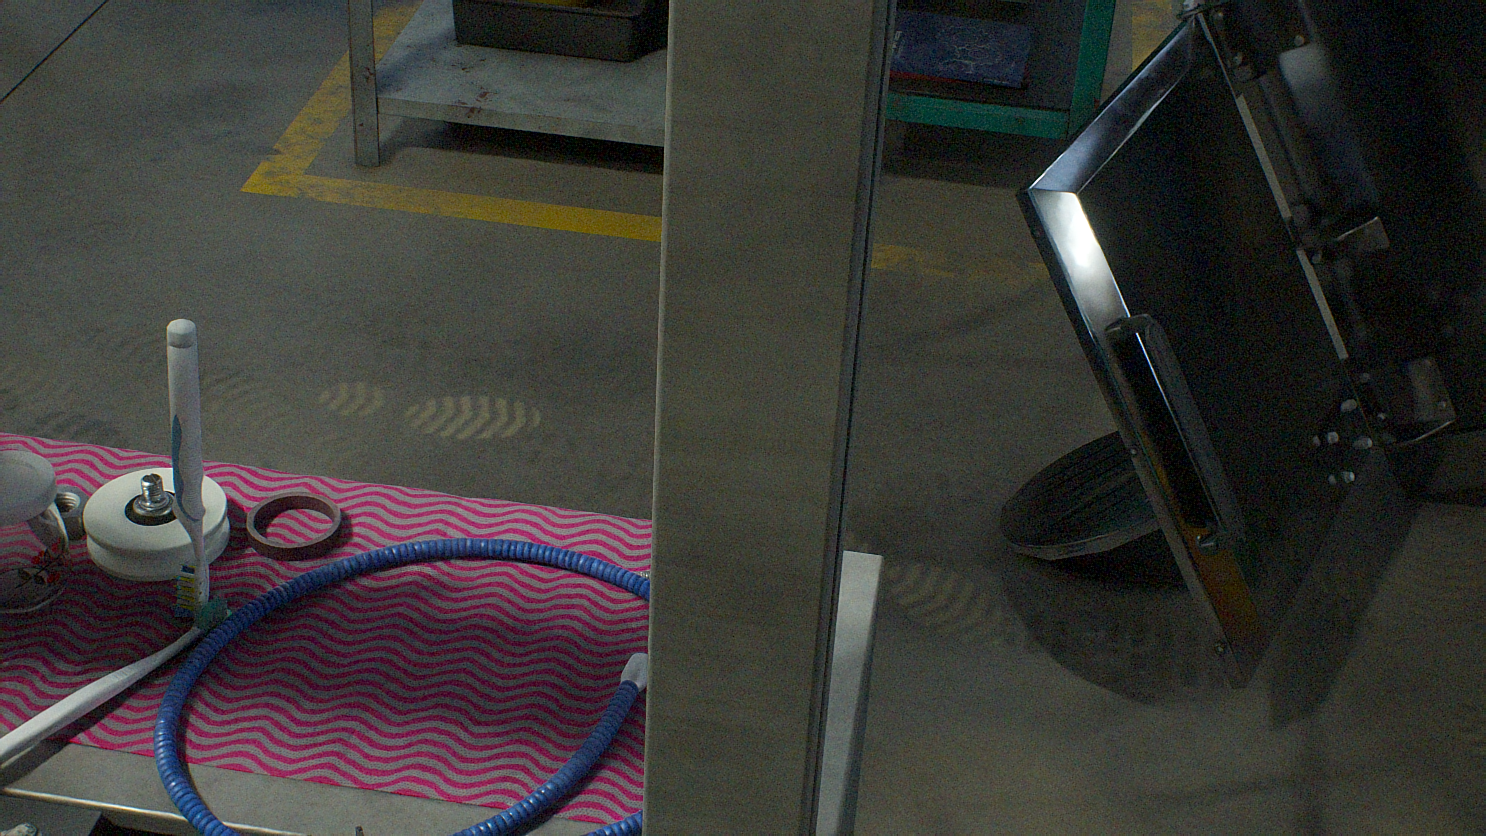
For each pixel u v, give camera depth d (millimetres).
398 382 2798
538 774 1065
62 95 3451
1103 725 2311
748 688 849
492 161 3336
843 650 1160
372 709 1098
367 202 3203
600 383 2822
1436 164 2459
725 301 750
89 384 2754
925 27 3307
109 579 1173
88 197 3170
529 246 3117
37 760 1054
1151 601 2497
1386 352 2607
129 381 2765
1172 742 2294
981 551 2560
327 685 1111
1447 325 2550
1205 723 2322
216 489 1210
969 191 3339
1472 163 2438
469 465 2650
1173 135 2288
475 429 2717
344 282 3003
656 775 883
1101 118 2217
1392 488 2719
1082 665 2393
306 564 1194
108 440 2652
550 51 3390
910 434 2762
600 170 3330
